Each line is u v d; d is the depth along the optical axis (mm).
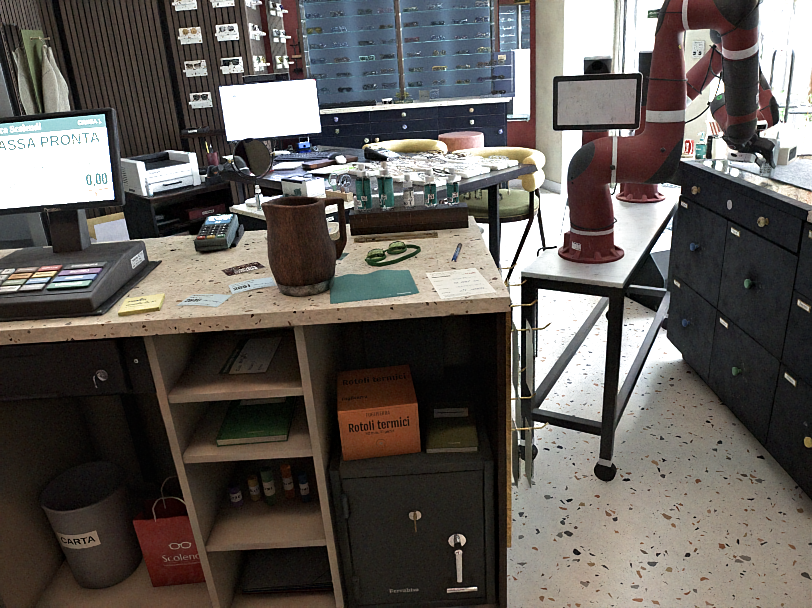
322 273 1187
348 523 1375
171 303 1211
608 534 1809
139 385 1207
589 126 1854
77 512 1473
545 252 2065
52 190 1318
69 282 1216
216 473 1484
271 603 1516
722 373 2269
